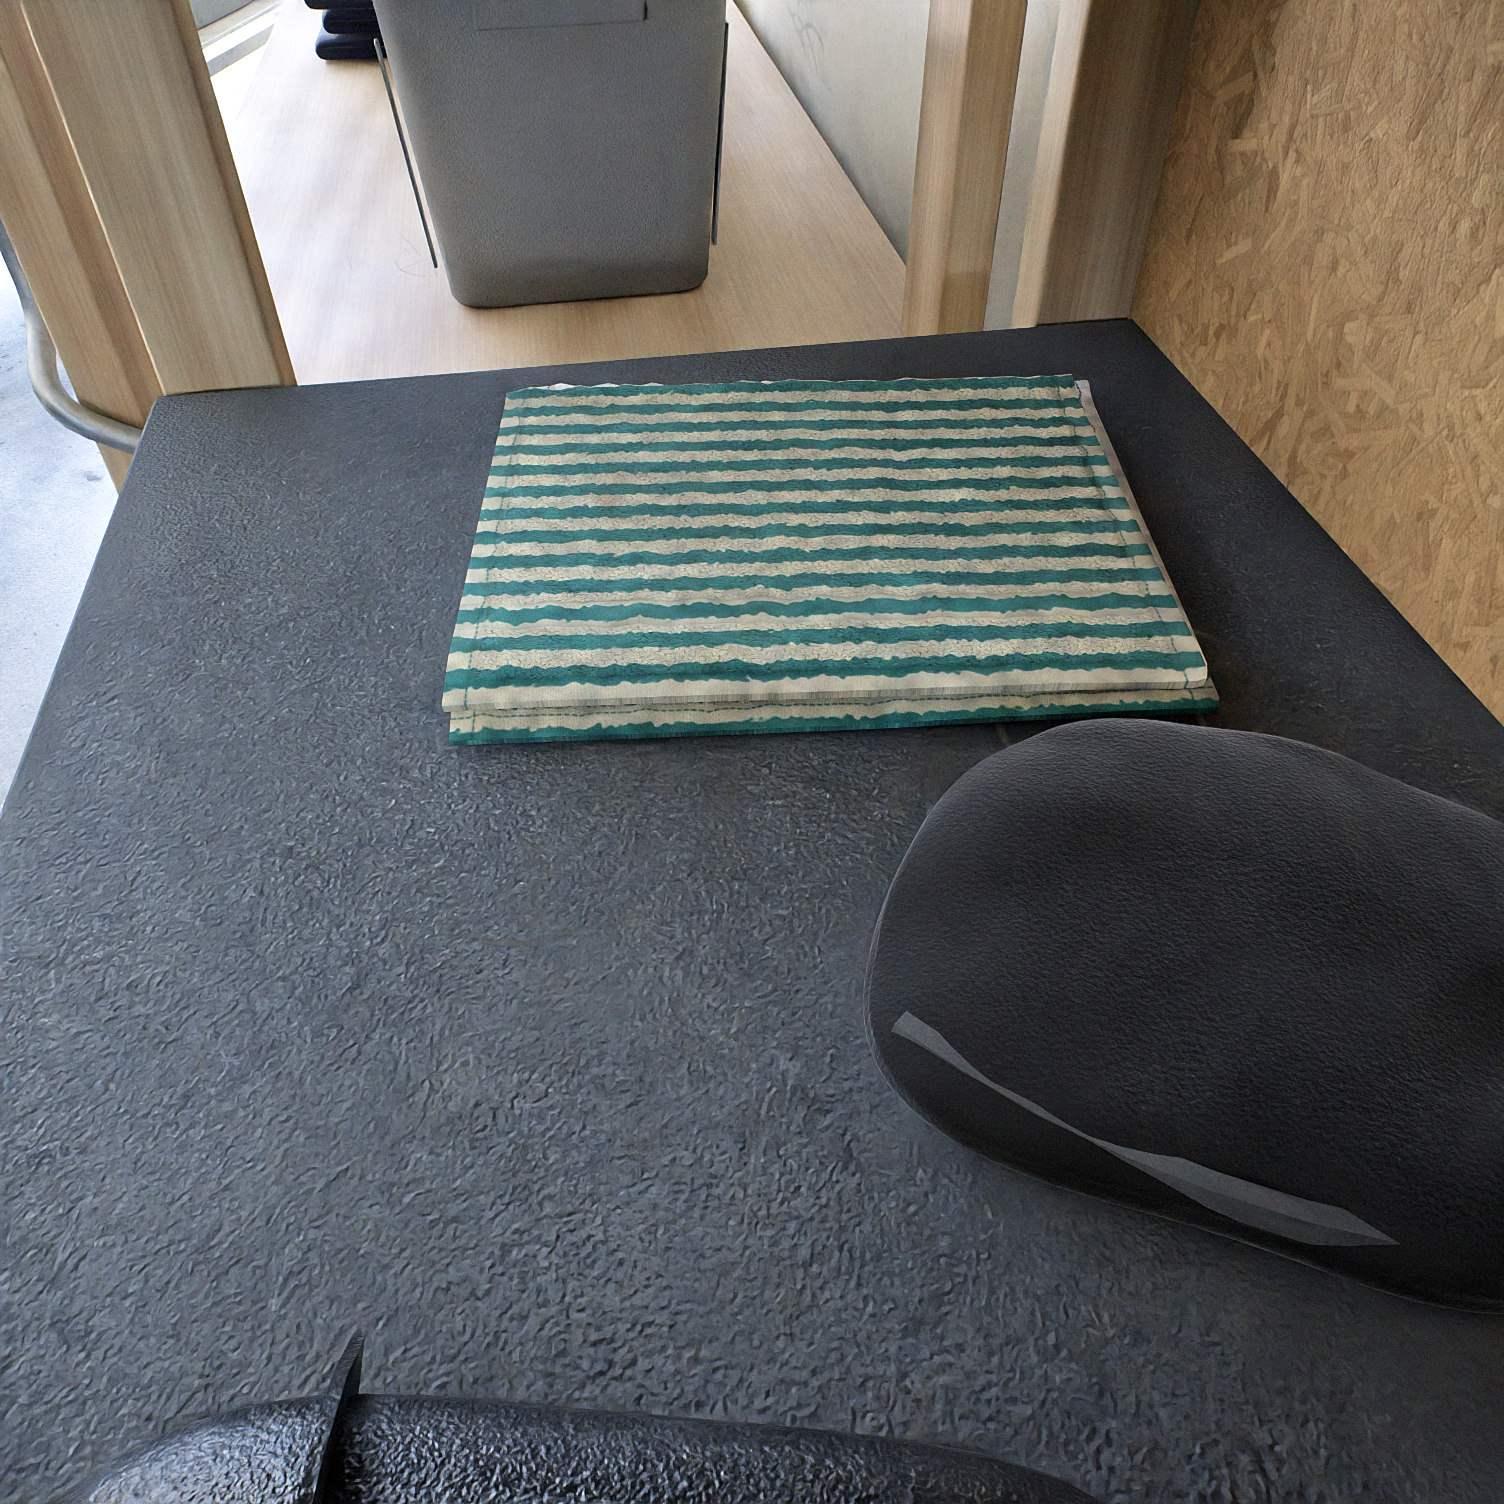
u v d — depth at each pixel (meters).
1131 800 0.399
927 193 0.871
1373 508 0.523
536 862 0.414
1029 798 0.401
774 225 1.137
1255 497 0.579
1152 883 0.377
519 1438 0.246
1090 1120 0.324
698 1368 0.297
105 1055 0.360
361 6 1.484
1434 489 0.484
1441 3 0.450
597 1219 0.324
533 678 0.458
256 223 1.140
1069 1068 0.334
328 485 0.586
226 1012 0.370
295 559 0.542
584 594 0.494
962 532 0.529
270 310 0.655
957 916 0.374
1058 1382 0.294
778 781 0.442
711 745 0.455
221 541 0.552
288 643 0.499
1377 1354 0.299
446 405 0.643
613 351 0.951
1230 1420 0.288
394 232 1.125
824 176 1.230
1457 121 0.449
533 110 0.895
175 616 0.512
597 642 0.472
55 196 0.732
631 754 0.452
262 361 0.654
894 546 0.519
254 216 1.153
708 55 0.896
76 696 0.475
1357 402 0.525
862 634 0.476
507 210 0.945
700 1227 0.322
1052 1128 0.323
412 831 0.424
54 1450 0.284
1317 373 0.550
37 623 1.059
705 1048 0.361
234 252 0.613
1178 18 0.614
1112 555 0.516
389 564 0.539
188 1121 0.344
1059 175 0.661
